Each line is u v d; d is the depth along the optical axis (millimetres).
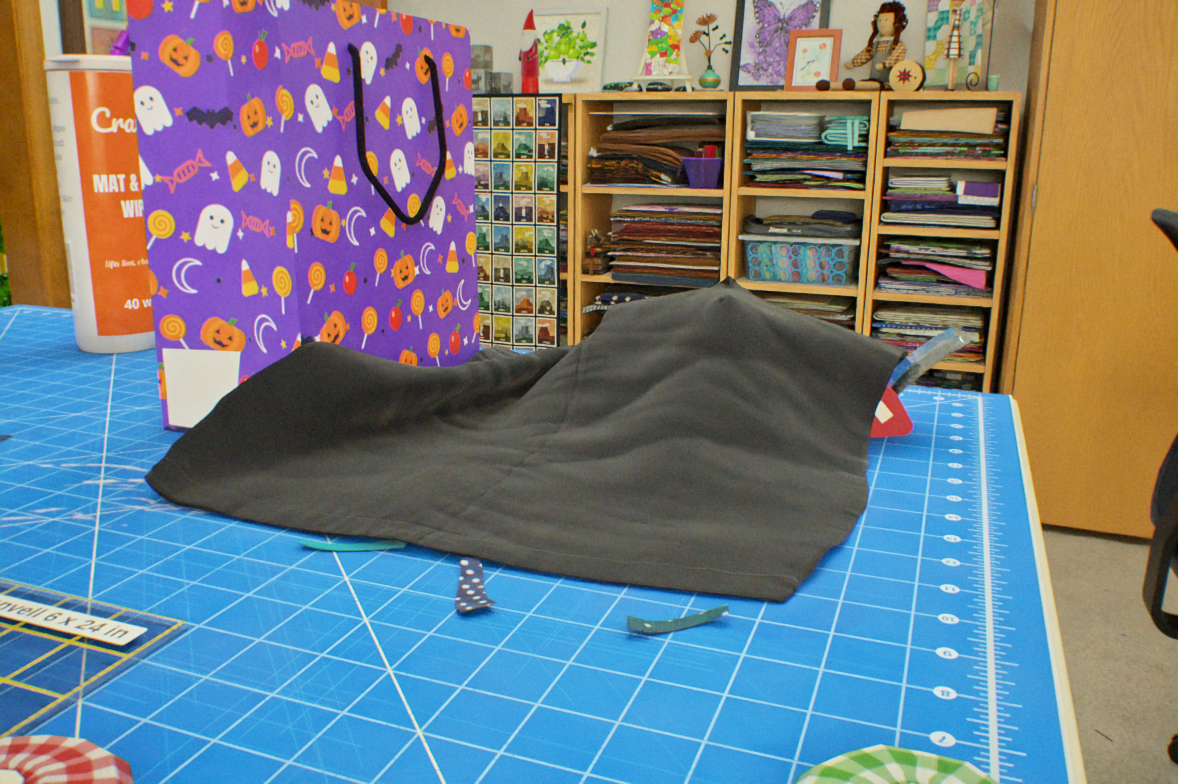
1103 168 2479
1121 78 2417
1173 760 1718
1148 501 2613
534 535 404
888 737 273
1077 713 1878
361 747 267
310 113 492
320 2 491
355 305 544
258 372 490
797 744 269
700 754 265
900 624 337
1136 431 2587
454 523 413
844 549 398
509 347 3486
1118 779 1680
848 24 3191
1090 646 2129
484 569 378
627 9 3438
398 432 539
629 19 3444
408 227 589
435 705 287
